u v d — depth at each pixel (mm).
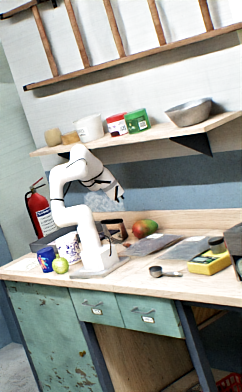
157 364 3718
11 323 5435
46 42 3840
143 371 3671
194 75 3220
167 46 3172
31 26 3974
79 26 3678
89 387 3655
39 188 5670
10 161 5541
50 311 3682
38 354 3947
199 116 3073
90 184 3548
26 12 3964
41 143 4296
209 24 2992
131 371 3633
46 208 5489
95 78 3724
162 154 3548
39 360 3962
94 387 3618
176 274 2959
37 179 5662
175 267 3085
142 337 3672
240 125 3126
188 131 3045
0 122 5501
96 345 3509
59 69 3921
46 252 3583
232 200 3312
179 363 3793
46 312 3716
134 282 3066
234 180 3261
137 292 3014
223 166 3280
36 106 4202
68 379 3791
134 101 3565
